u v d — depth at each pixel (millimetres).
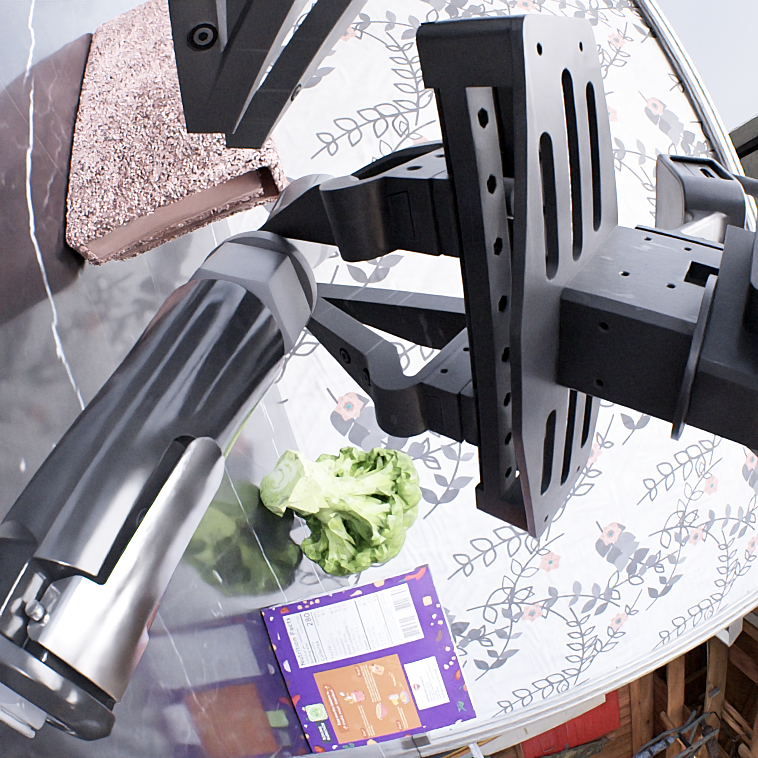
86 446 78
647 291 102
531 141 82
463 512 725
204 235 545
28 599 55
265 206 694
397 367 154
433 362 154
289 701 326
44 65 218
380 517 499
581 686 744
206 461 89
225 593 307
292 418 714
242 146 128
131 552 68
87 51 286
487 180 104
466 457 720
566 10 671
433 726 313
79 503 68
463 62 83
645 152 690
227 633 283
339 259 700
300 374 710
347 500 482
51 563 59
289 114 684
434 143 139
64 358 212
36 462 168
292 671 337
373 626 342
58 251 225
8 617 50
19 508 65
